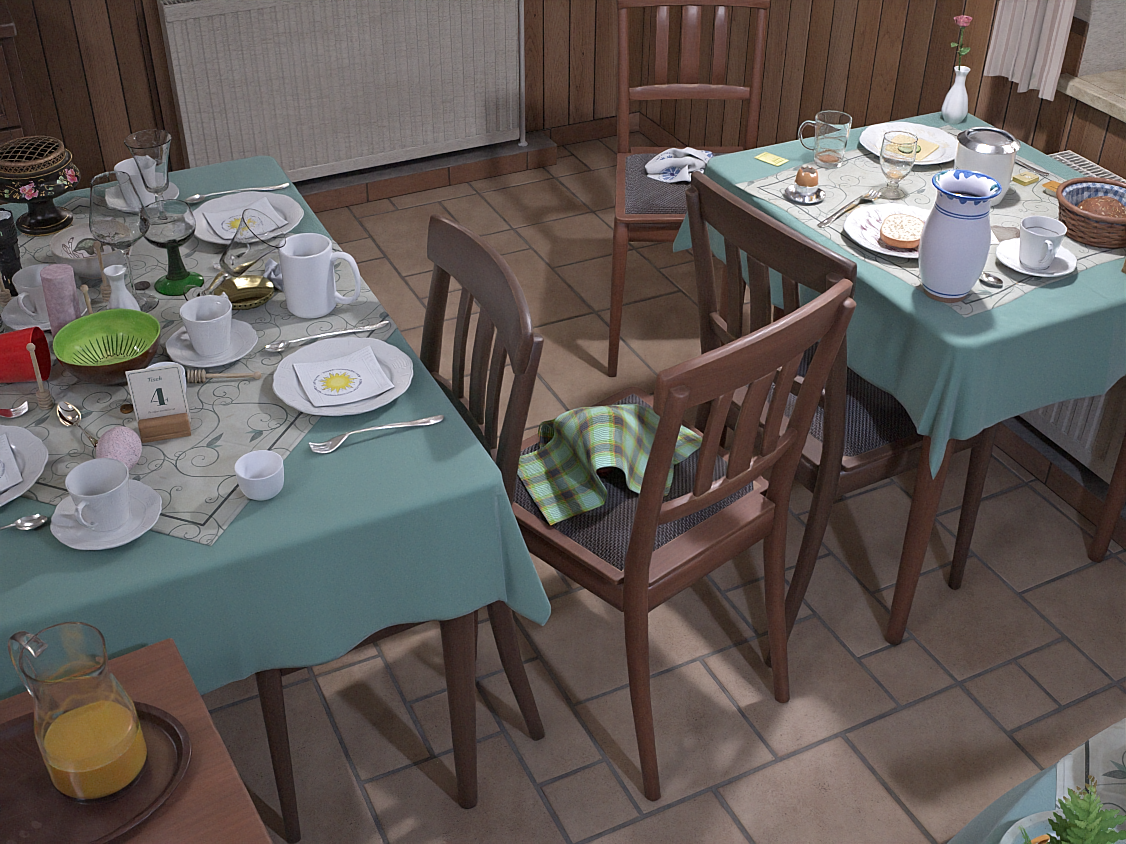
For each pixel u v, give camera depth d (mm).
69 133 3668
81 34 3534
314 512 1672
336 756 2276
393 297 3599
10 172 2212
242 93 3704
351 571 1690
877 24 3238
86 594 1541
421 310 3541
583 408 2180
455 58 3954
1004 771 2256
